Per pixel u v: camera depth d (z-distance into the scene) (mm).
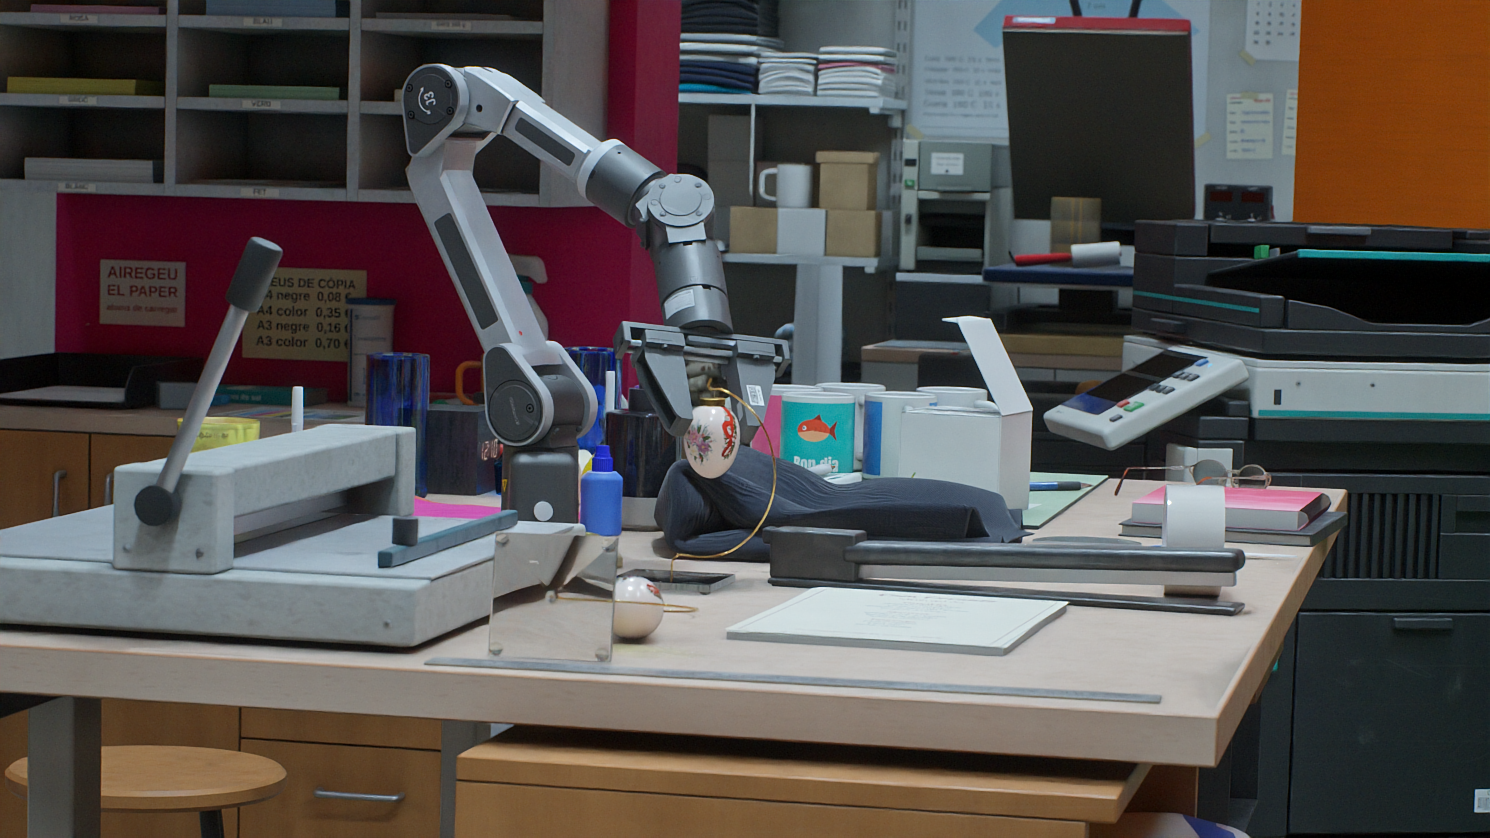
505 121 3205
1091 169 7911
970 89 8278
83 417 5422
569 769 2419
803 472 3445
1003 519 3416
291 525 2906
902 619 2779
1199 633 2799
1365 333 4587
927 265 7990
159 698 2530
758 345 3023
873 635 2679
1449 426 4615
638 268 5758
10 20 5545
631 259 5711
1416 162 5396
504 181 5733
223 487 2585
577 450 3175
